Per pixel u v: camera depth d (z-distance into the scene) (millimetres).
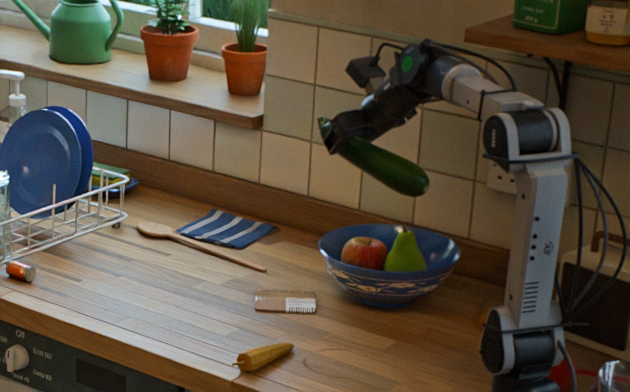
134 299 2760
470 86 2248
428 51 2353
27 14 3507
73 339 2673
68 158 3004
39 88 3451
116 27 3391
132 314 2701
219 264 2911
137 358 2587
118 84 3275
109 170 3256
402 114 2434
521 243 2162
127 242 3010
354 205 2995
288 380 2469
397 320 2681
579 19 2530
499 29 2548
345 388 2444
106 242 3011
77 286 2813
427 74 2331
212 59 3387
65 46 3416
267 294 2760
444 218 2874
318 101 2985
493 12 2711
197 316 2694
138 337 2614
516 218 2166
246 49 3186
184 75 3308
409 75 2357
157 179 3280
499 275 2816
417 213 2908
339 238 2825
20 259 2929
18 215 3145
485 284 2827
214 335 2623
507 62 2714
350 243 2742
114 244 3002
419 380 2470
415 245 2701
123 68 3392
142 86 3262
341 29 2909
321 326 2657
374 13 2865
